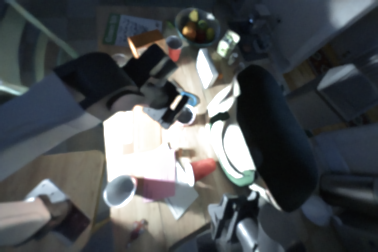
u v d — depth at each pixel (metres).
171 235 0.485
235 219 0.305
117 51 0.687
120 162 0.523
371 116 2.276
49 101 0.154
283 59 1.979
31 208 0.293
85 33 1.455
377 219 1.256
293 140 0.498
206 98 0.725
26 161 0.162
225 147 0.491
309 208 1.304
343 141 1.500
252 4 2.122
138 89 0.216
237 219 0.308
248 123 0.716
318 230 1.356
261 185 0.387
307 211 1.310
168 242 0.476
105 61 0.192
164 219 0.496
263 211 0.254
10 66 0.474
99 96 0.169
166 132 0.608
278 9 1.922
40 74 0.577
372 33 2.267
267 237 0.217
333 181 1.428
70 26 1.439
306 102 1.319
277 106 0.483
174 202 0.520
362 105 1.078
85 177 0.701
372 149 1.311
